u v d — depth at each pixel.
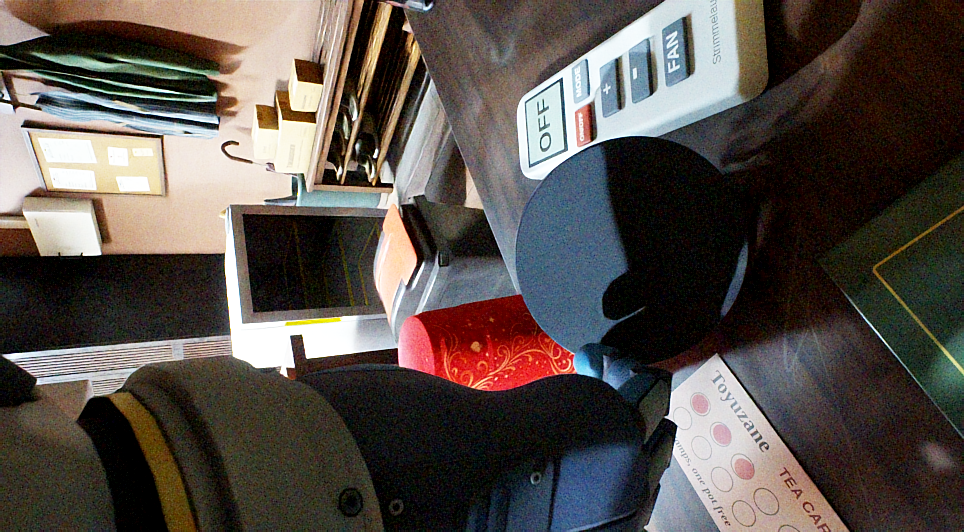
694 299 0.214
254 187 2.941
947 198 0.147
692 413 0.251
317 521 0.068
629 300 0.216
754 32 0.204
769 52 0.210
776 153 0.210
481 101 0.408
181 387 0.073
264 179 2.914
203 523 0.062
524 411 0.112
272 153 2.453
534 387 0.121
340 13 1.928
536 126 0.315
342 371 0.105
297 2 2.156
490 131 0.399
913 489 0.176
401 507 0.088
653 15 0.236
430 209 1.418
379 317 1.974
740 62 0.202
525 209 0.213
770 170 0.212
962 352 0.146
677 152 0.203
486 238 1.465
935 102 0.165
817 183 0.197
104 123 2.339
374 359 1.734
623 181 0.207
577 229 0.212
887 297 0.161
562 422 0.113
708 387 0.242
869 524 0.188
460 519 0.095
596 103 0.271
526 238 0.214
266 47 2.277
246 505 0.063
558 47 0.324
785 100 0.206
